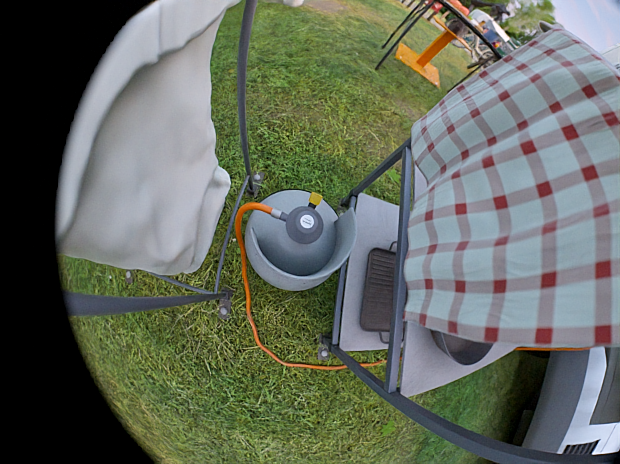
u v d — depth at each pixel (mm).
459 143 187
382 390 259
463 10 722
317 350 553
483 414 890
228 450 208
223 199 329
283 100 694
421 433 623
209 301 410
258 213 357
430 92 1454
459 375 325
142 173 81
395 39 1532
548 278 85
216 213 302
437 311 150
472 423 816
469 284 136
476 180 151
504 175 131
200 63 92
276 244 341
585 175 78
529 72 107
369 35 1245
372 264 609
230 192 518
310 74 789
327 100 815
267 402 398
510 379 1157
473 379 911
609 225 55
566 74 73
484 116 149
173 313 322
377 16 1585
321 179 720
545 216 100
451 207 168
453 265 147
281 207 370
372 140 914
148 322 249
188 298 184
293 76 738
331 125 805
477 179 150
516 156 119
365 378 309
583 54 55
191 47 63
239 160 543
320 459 372
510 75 124
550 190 101
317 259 387
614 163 58
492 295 117
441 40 1236
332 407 501
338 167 774
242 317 457
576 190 84
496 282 116
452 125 187
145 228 96
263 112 634
